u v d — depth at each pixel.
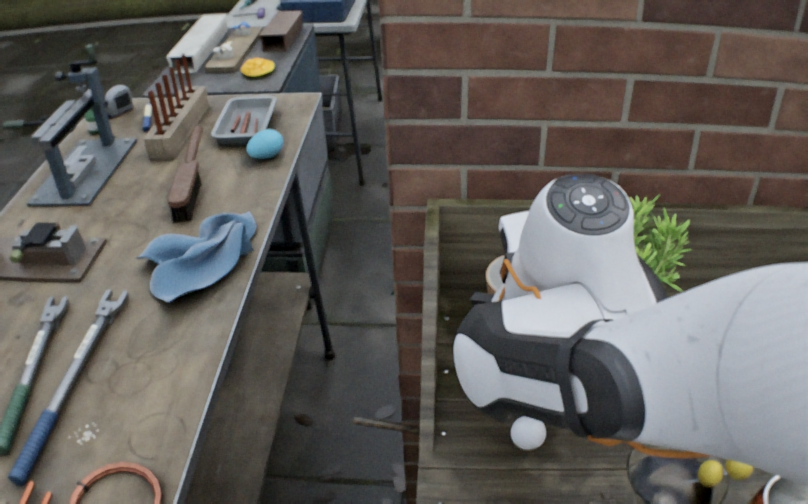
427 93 0.935
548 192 0.558
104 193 1.349
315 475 1.809
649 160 0.978
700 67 0.882
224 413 1.604
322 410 1.987
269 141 1.393
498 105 0.940
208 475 1.465
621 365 0.365
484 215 0.981
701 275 1.027
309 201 2.247
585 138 0.963
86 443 0.859
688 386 0.334
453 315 1.043
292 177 1.399
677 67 0.885
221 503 1.408
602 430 0.382
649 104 0.925
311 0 2.401
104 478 0.816
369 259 2.541
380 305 2.341
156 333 1.024
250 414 1.602
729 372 0.302
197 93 1.584
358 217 2.756
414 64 0.909
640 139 0.958
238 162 1.425
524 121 0.956
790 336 0.269
